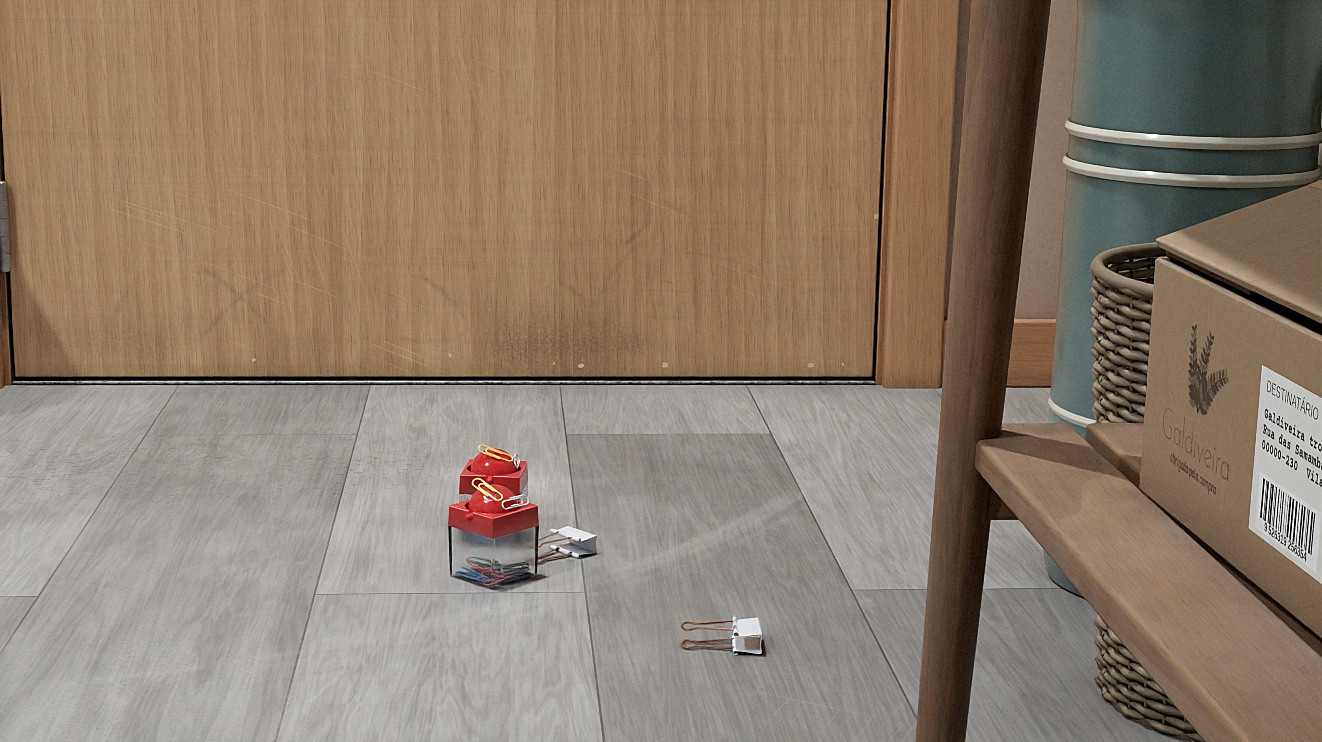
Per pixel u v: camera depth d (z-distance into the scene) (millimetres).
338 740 1193
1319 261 793
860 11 2022
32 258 2015
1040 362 2099
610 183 2041
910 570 1517
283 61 1991
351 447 1830
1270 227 858
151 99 1990
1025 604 1447
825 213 2063
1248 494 800
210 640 1349
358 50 1994
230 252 2028
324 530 1588
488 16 1996
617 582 1479
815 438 1889
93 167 2000
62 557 1513
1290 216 864
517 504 1469
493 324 2063
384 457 1799
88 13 1968
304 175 2017
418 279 2047
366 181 2022
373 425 1908
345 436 1867
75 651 1326
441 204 2033
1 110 1982
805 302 2082
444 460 1793
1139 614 761
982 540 1025
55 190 2002
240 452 1807
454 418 1939
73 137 1992
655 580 1485
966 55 2037
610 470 1771
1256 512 792
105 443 1829
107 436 1853
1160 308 895
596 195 2042
